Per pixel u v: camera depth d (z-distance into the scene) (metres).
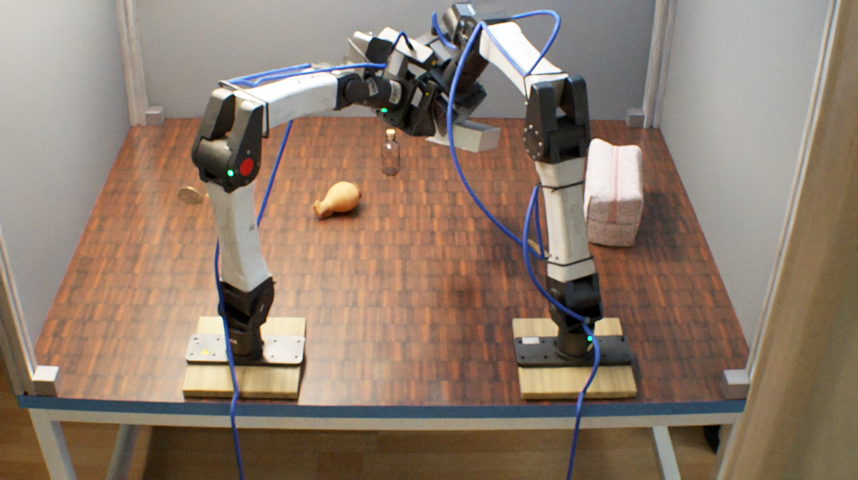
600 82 2.428
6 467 2.433
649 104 2.418
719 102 1.966
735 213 1.874
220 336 1.752
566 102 1.609
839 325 0.475
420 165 2.287
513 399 1.677
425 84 1.861
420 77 1.862
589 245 2.043
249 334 1.677
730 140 1.900
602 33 2.355
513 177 2.252
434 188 2.208
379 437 2.582
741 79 1.825
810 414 0.509
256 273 1.634
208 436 2.566
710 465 2.504
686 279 1.954
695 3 2.113
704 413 1.690
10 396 2.650
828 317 0.481
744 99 1.811
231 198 1.521
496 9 2.319
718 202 1.982
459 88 1.847
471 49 1.756
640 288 1.929
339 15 2.321
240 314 1.694
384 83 1.744
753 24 1.746
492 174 2.260
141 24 2.317
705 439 2.574
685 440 2.578
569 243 1.643
